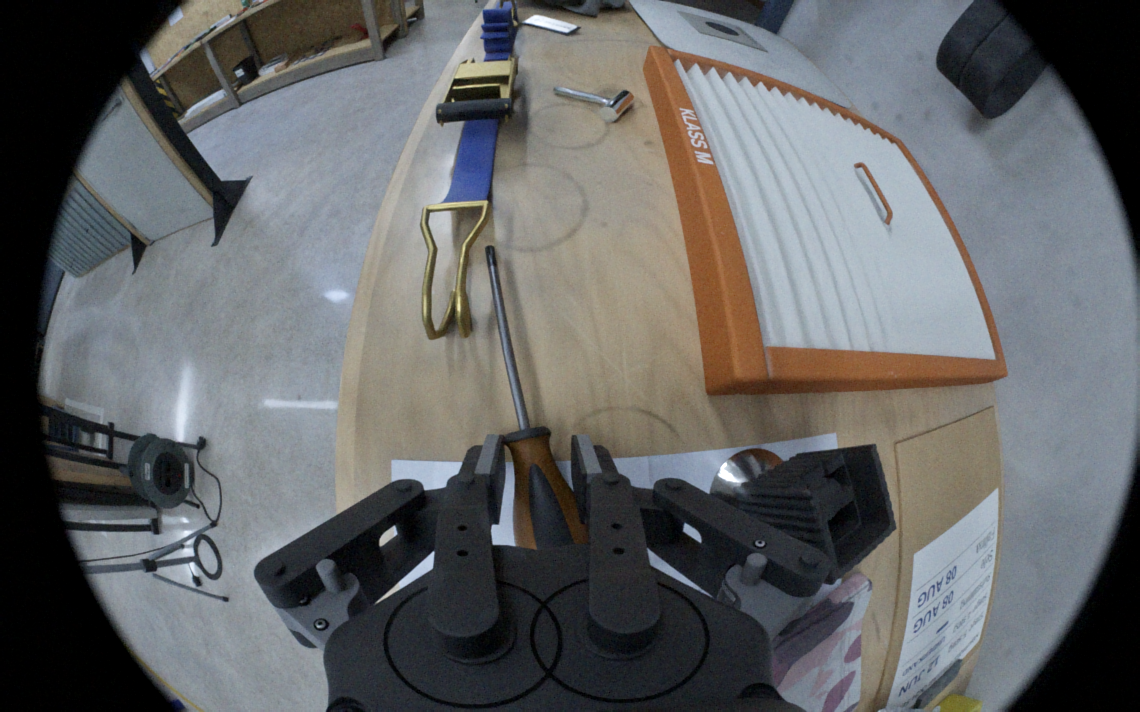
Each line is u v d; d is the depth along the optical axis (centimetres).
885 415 19.0
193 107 113.1
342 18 137.2
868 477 10.0
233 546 72.5
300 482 86.8
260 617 65.6
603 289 18.8
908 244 21.2
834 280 19.1
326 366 99.7
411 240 18.3
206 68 101.6
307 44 146.2
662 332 18.5
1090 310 9.1
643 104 25.2
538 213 19.8
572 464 14.5
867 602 13.7
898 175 25.7
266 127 132.8
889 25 21.8
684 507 9.2
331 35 148.9
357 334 16.3
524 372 16.9
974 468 18.6
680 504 9.4
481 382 16.5
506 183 20.3
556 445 16.0
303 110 139.1
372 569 7.0
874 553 16.0
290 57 137.2
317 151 128.0
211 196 95.5
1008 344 20.8
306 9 111.4
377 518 7.6
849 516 11.1
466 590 5.0
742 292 15.9
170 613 46.6
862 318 18.6
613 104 22.4
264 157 124.4
